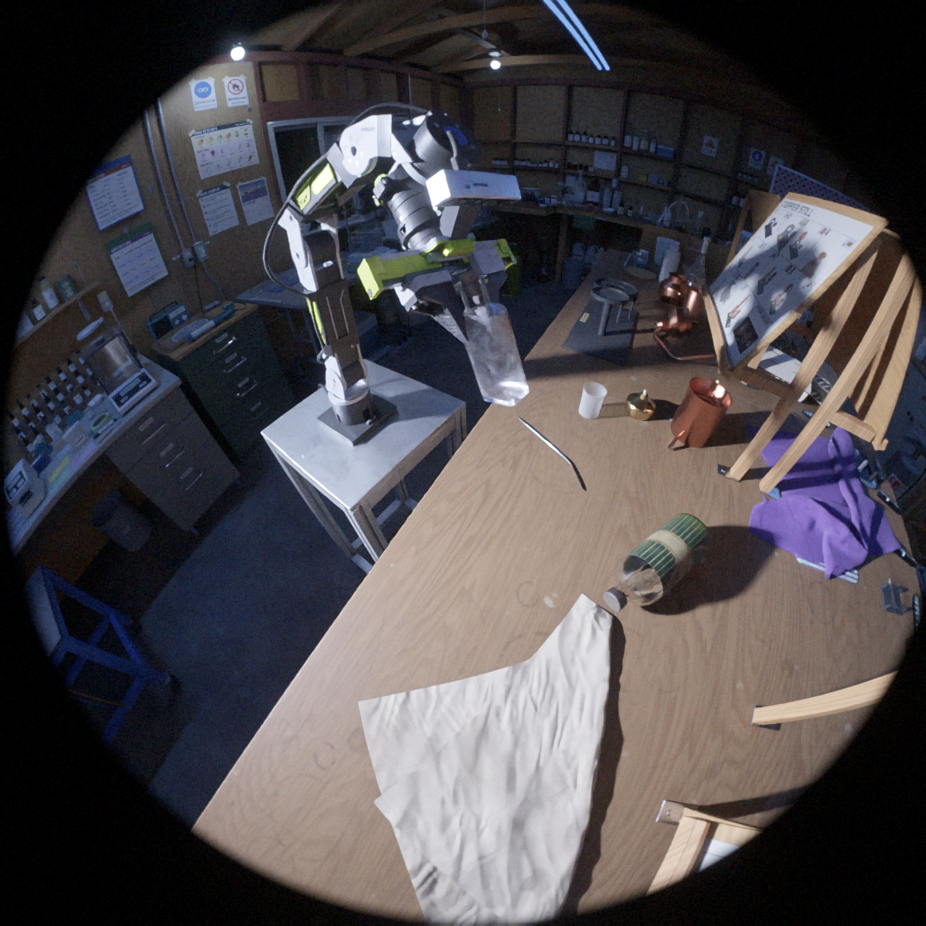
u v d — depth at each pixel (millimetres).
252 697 938
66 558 1044
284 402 1903
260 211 1605
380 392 828
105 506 1223
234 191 1384
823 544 412
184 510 1250
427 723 314
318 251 446
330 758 278
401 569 451
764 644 339
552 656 366
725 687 311
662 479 548
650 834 204
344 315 557
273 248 1824
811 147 1473
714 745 264
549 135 2736
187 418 1163
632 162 2588
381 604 416
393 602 418
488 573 447
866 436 334
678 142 2166
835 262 248
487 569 451
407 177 265
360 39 1300
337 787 255
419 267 288
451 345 2517
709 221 2620
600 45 1768
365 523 659
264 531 1445
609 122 2377
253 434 1757
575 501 524
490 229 3885
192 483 1232
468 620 403
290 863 175
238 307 1490
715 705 298
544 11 906
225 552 1354
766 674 310
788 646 328
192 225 1270
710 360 826
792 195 401
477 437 622
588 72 2048
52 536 958
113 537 1173
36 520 575
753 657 330
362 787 258
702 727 283
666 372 773
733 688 308
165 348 1228
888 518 437
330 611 1207
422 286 277
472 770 277
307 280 483
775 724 258
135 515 1296
